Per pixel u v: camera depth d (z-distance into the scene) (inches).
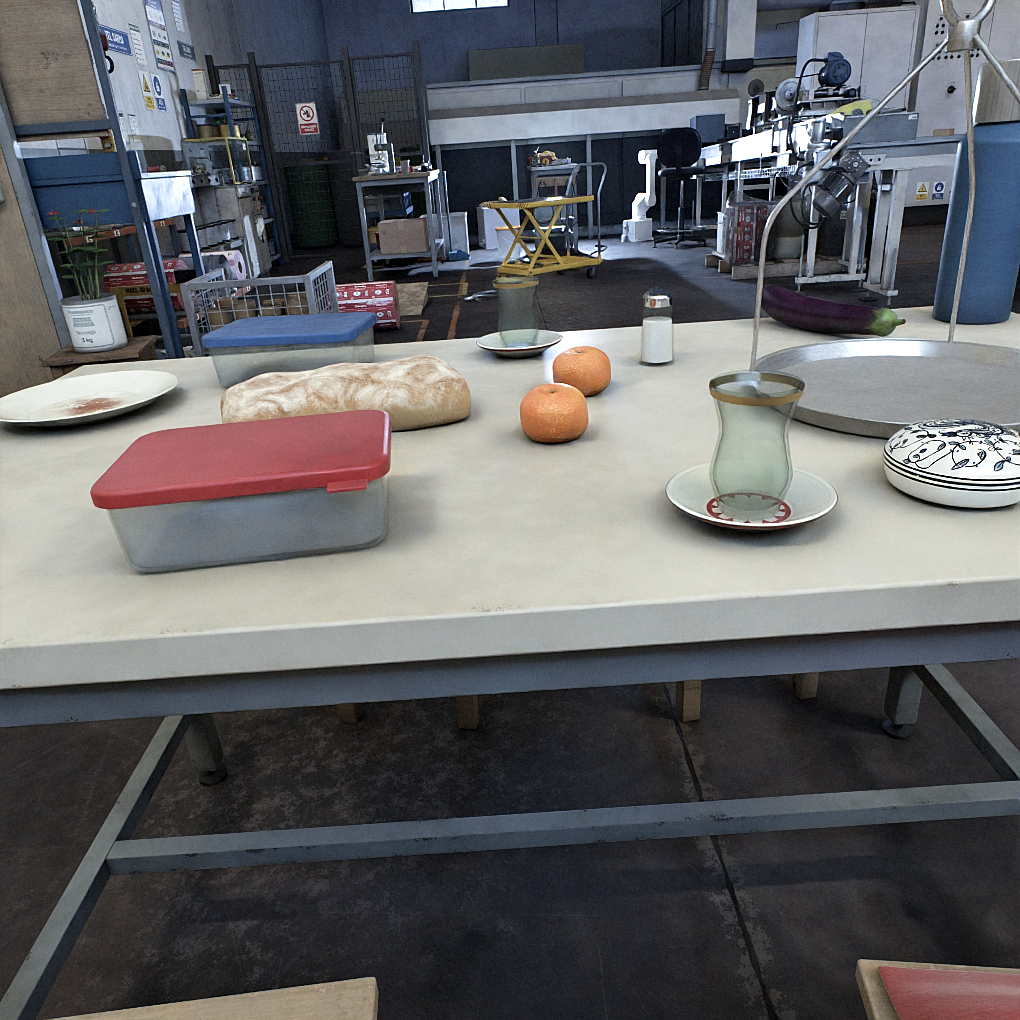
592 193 366.90
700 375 34.52
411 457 27.37
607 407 31.16
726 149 281.30
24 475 28.26
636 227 339.20
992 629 19.45
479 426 30.01
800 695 58.53
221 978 41.41
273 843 39.88
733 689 60.37
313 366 40.81
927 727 55.20
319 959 42.04
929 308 44.01
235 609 18.62
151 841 40.52
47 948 35.22
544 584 18.76
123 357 102.30
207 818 51.76
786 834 47.56
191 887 46.83
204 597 19.25
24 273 109.41
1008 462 20.09
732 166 363.61
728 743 55.03
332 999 21.19
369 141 285.20
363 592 18.97
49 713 19.79
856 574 18.25
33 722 19.89
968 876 44.11
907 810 39.63
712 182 366.21
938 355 34.04
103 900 46.38
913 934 41.16
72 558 21.73
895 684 53.16
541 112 342.01
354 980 21.65
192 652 18.04
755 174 246.35
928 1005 19.28
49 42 100.57
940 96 307.81
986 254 38.33
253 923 44.31
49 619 18.76
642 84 349.02
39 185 107.42
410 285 231.09
